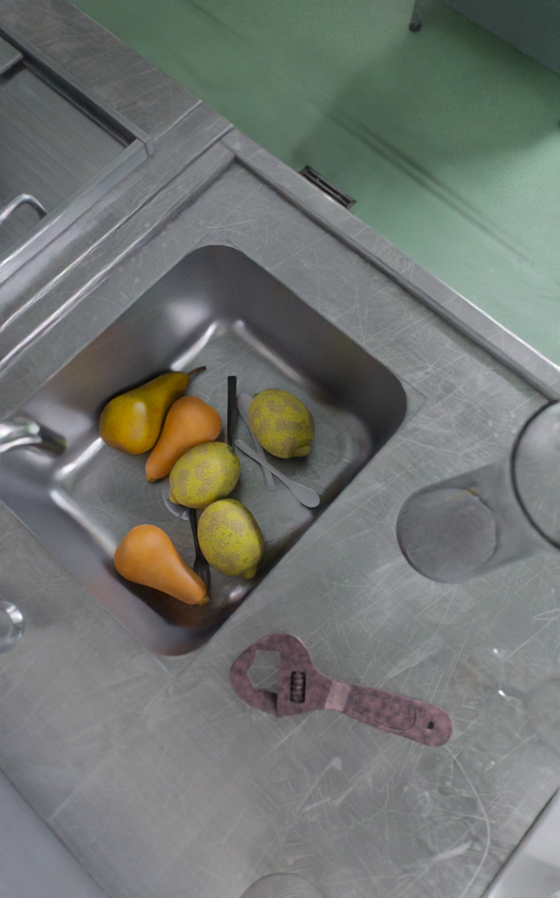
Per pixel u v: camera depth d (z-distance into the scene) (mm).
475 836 458
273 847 457
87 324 584
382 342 576
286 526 693
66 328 583
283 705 473
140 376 714
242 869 453
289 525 693
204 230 614
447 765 472
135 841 458
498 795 466
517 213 1653
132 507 703
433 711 474
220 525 624
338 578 513
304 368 728
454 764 472
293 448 663
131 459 720
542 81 1782
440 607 506
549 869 449
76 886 430
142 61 665
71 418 653
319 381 724
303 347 685
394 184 1684
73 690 490
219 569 633
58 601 510
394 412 614
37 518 589
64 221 594
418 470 540
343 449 720
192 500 650
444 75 1792
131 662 495
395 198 1670
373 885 449
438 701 485
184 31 1851
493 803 464
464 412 555
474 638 499
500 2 1563
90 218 608
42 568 518
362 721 472
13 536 526
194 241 610
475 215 1652
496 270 1602
